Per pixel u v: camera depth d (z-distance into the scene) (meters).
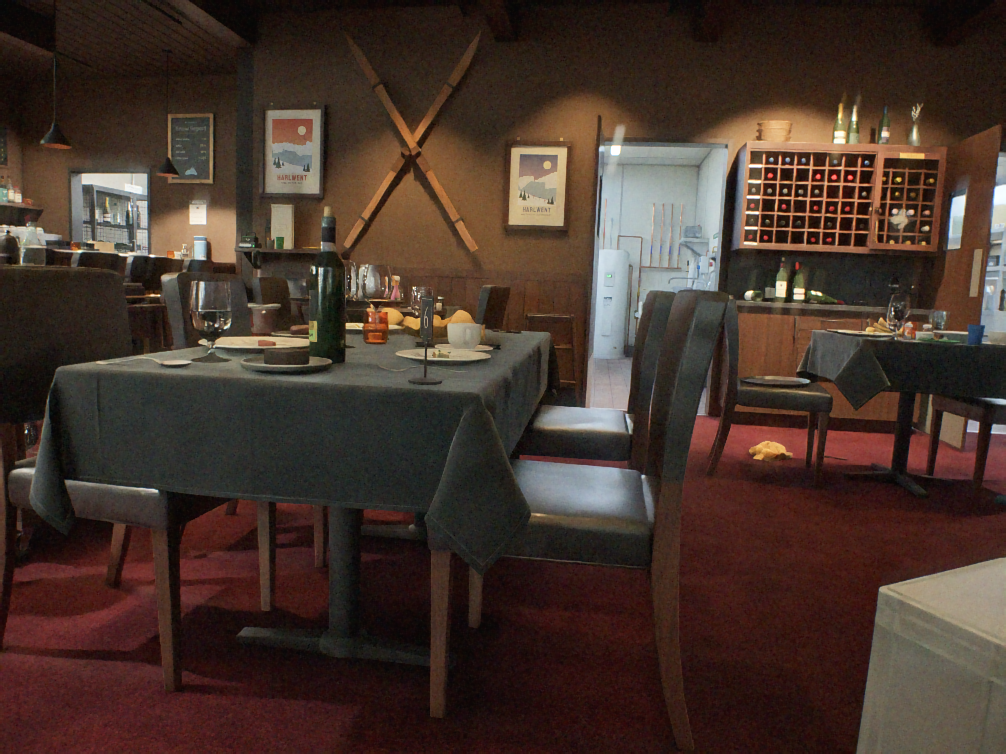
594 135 5.199
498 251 5.412
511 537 1.124
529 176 5.295
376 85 5.318
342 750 1.337
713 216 8.135
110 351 1.833
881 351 3.107
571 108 5.199
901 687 1.159
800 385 3.441
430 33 5.281
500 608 1.979
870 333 3.460
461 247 5.450
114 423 1.200
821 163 4.795
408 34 5.306
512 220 5.356
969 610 1.108
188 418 1.174
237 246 5.719
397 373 1.304
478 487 1.081
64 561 2.147
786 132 4.789
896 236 4.732
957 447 4.353
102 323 1.810
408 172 5.438
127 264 4.690
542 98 5.220
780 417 4.982
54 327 1.655
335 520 1.610
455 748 1.360
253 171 5.622
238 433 1.162
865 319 4.743
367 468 1.136
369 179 5.490
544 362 2.480
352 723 1.424
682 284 9.818
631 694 1.571
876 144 4.916
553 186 5.278
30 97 7.554
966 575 1.256
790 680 1.645
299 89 5.483
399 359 1.545
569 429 2.229
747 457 3.972
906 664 1.150
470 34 5.239
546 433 2.227
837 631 1.900
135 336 2.592
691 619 1.951
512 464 1.712
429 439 1.119
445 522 1.059
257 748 1.329
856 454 4.151
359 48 5.276
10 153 7.493
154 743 1.323
